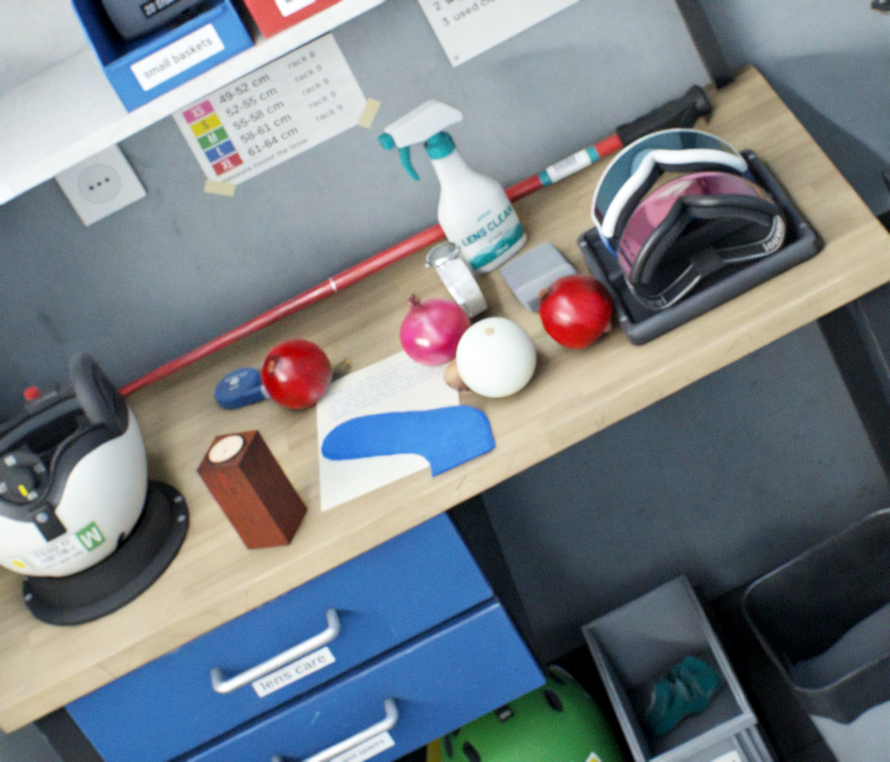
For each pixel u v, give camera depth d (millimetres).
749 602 2928
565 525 3149
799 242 2460
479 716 2602
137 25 2566
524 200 2831
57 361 2876
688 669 3015
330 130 2811
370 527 2440
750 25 2864
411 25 2771
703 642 3065
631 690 3077
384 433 2547
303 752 2573
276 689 2526
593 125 2882
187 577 2498
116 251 2825
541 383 2503
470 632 2545
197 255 2850
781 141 2685
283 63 2758
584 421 2435
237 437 2444
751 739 2786
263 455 2445
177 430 2752
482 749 2829
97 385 2492
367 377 2662
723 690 3002
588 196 2773
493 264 2724
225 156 2798
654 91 2878
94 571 2505
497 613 2541
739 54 2879
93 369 2496
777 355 3095
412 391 2599
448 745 2907
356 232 2881
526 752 2805
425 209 2887
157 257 2840
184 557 2531
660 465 3137
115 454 2462
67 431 2639
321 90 2784
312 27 2438
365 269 2806
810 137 2666
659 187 2509
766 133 2713
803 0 2863
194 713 2518
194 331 2897
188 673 2492
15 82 2699
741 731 2770
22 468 2398
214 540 2532
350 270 2809
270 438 2649
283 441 2632
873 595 2985
